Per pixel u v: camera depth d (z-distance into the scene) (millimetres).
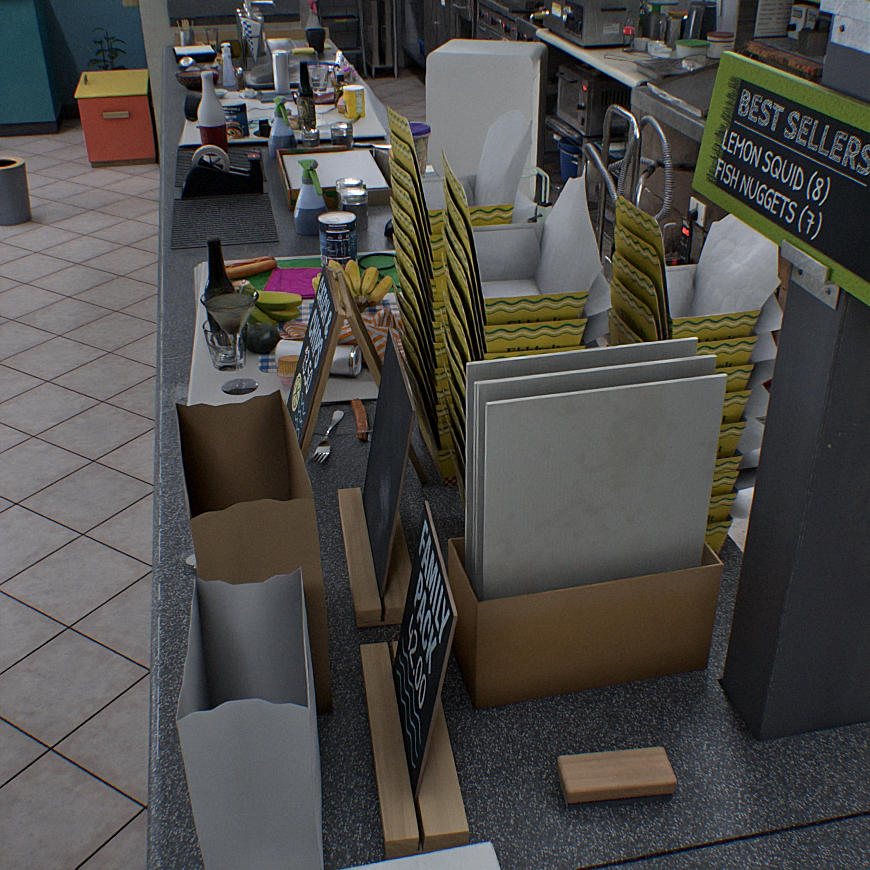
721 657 1333
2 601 2847
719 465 1413
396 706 1224
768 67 1010
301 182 3004
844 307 950
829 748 1200
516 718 1244
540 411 1109
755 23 4184
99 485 3352
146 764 2343
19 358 4174
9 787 2289
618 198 1363
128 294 4747
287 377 1942
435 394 1612
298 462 1259
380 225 2815
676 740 1212
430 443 1719
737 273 1381
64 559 3010
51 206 5888
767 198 1032
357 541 1510
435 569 1087
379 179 3023
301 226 2737
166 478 1716
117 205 5894
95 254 5205
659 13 5105
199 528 1089
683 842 1090
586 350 1173
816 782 1157
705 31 4758
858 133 877
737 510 1481
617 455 1161
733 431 1393
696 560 1263
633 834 1099
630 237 1336
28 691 2546
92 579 2928
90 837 2173
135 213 5766
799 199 976
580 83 5215
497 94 5061
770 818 1115
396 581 1428
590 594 1210
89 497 3291
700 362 1156
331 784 1160
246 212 2922
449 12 7223
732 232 1426
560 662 1251
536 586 1224
